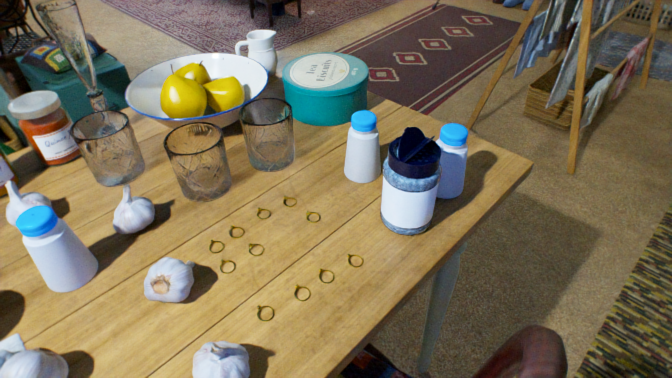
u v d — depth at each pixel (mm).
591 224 1631
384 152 749
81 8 3609
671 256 1502
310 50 2888
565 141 2045
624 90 2411
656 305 1354
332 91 765
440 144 620
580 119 1726
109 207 653
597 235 1588
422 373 1205
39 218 482
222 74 898
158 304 521
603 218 1654
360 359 745
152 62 2782
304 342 480
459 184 645
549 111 2109
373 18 3328
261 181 695
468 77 2548
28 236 483
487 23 3202
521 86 2464
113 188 687
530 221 1648
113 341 485
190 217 634
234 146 773
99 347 479
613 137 2064
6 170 664
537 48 1896
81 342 484
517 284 1428
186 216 636
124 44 3013
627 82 2215
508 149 2003
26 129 682
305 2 3622
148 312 513
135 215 584
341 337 484
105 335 490
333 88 770
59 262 509
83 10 3570
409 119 830
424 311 1355
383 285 537
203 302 522
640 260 1493
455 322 1324
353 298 523
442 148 615
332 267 560
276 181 694
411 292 541
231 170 717
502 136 2085
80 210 649
